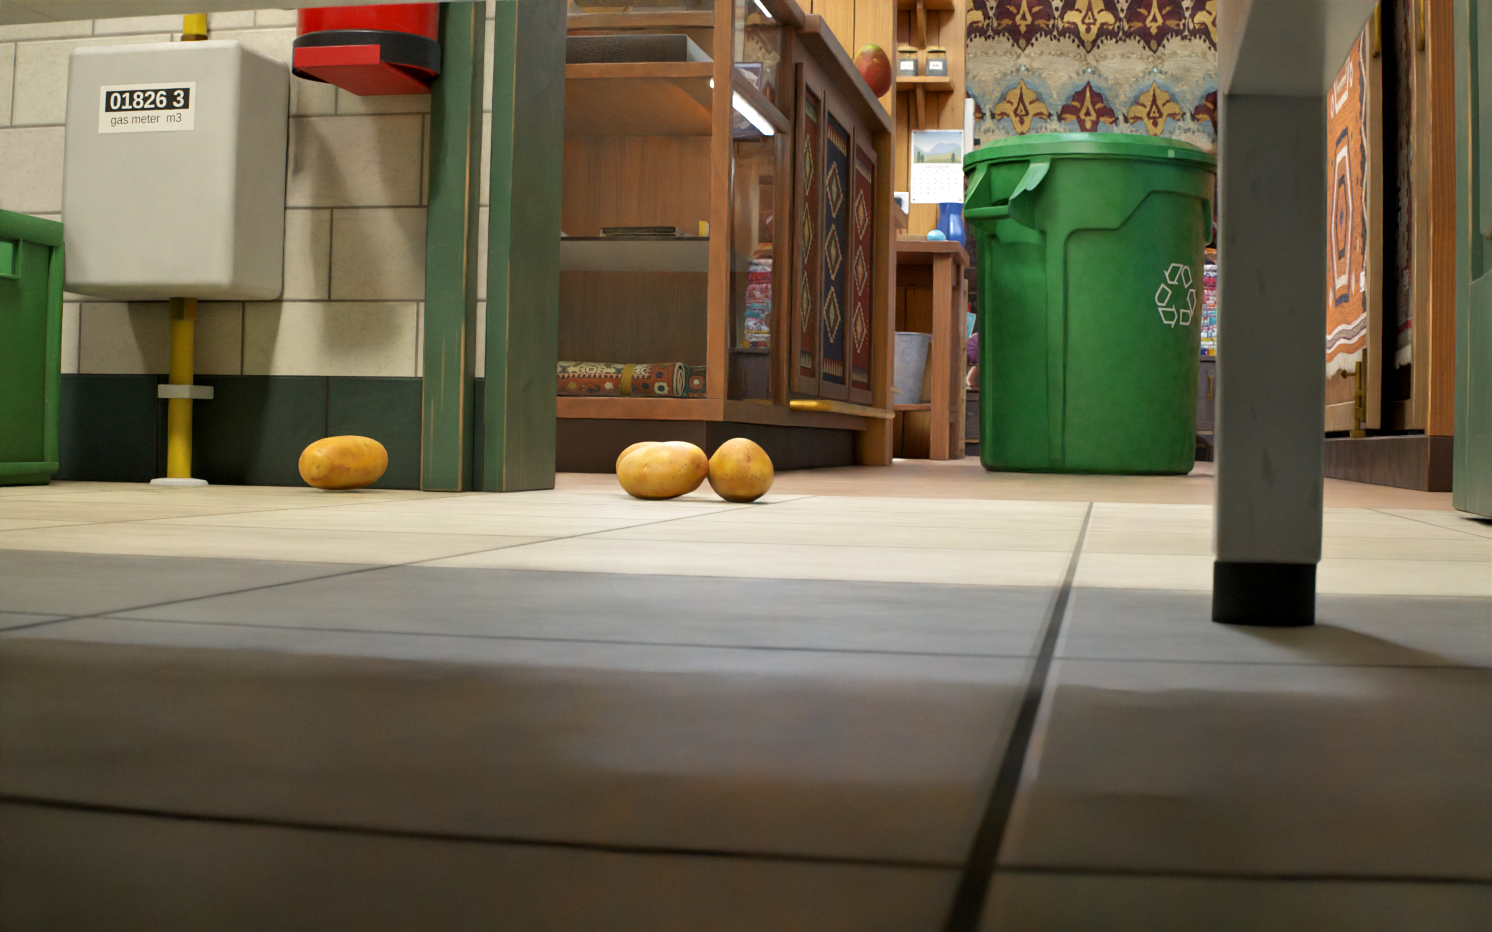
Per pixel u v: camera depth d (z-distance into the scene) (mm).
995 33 10766
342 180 2175
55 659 518
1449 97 3196
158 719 418
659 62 3370
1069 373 4421
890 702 481
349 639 596
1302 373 697
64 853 281
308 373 2183
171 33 2208
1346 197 5081
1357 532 1532
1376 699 494
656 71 3370
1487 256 1796
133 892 259
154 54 2049
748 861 295
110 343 2222
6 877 263
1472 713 467
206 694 461
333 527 1289
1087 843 311
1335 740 423
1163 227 4424
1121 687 517
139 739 390
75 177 2065
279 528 1258
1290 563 701
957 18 7859
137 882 265
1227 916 261
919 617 718
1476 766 386
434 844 300
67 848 284
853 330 4957
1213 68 10579
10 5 743
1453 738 425
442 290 2112
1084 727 442
